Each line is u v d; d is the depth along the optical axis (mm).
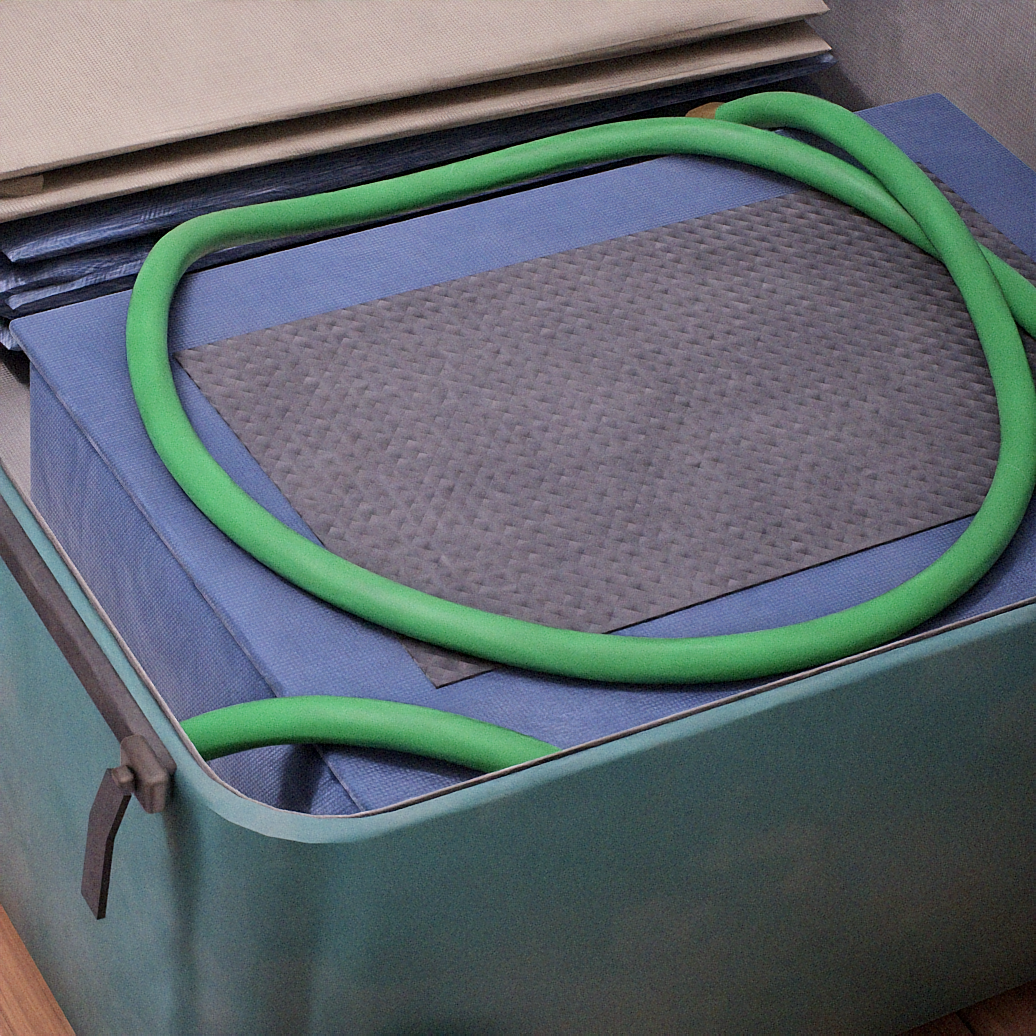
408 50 1000
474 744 719
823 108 932
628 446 827
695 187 929
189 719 747
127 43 993
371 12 1015
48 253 960
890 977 781
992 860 769
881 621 762
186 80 979
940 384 855
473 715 744
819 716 694
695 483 816
